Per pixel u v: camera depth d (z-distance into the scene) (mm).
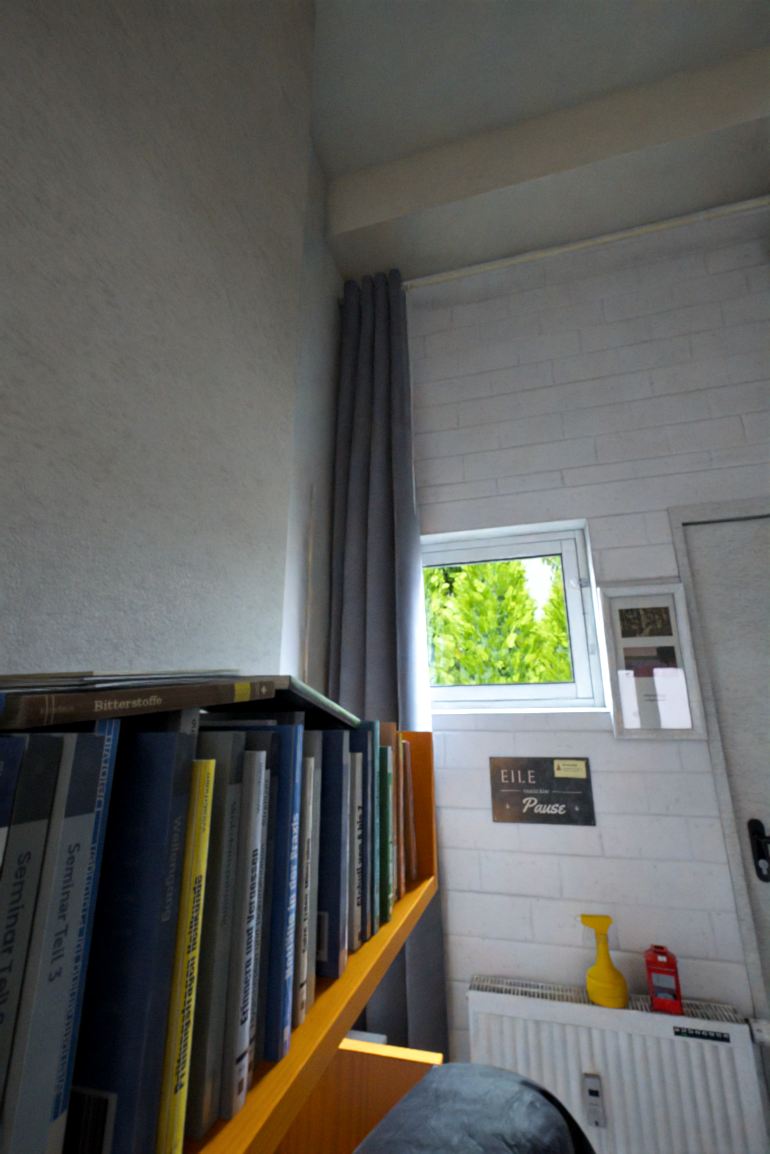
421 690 1732
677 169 1919
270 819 333
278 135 1055
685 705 1604
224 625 726
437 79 1917
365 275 2198
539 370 2074
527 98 1976
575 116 1979
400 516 1849
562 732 1689
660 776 1580
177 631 628
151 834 237
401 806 619
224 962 273
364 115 2028
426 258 2276
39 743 181
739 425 1800
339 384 2089
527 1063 1367
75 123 537
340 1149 632
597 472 1894
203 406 719
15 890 169
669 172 1929
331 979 403
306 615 1680
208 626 689
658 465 1839
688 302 1978
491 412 2081
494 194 2005
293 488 1668
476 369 2155
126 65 621
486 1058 1393
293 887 335
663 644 1666
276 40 1085
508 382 2098
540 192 1999
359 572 1827
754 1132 1214
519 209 2064
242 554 788
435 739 1794
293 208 1102
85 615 499
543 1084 1350
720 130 1794
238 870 291
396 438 1933
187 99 742
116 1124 207
